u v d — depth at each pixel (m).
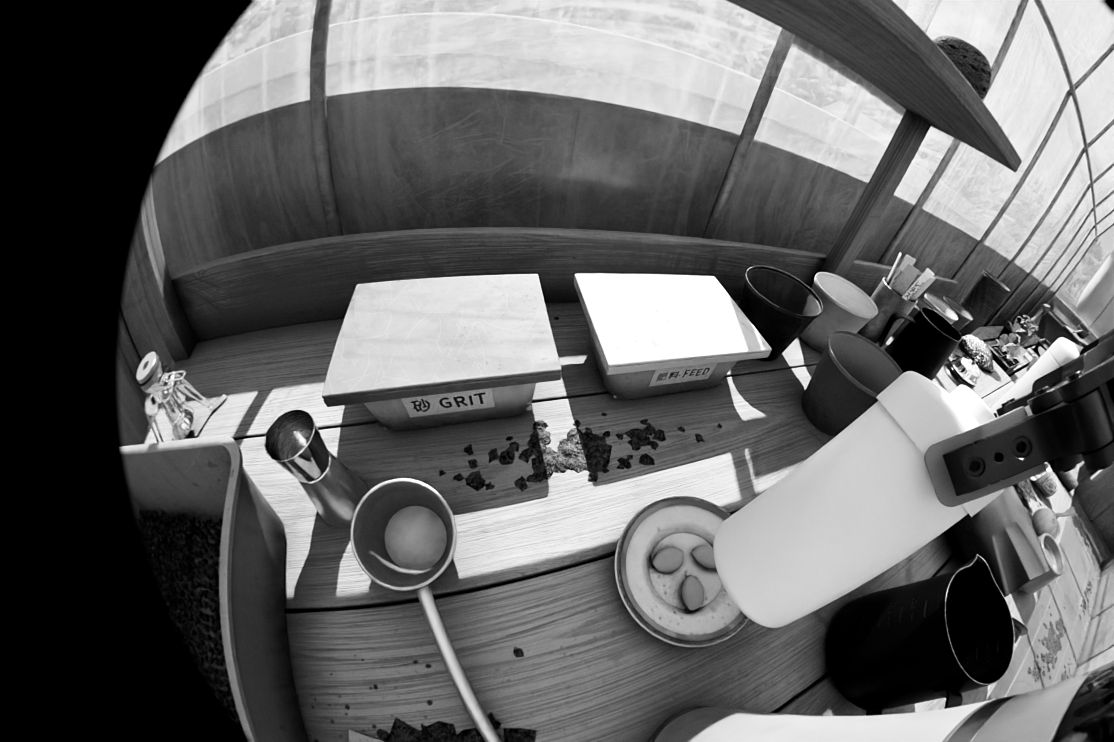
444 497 0.230
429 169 0.367
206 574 0.095
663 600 0.223
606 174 0.478
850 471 0.129
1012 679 0.858
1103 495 1.751
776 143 0.537
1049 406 0.076
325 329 0.286
